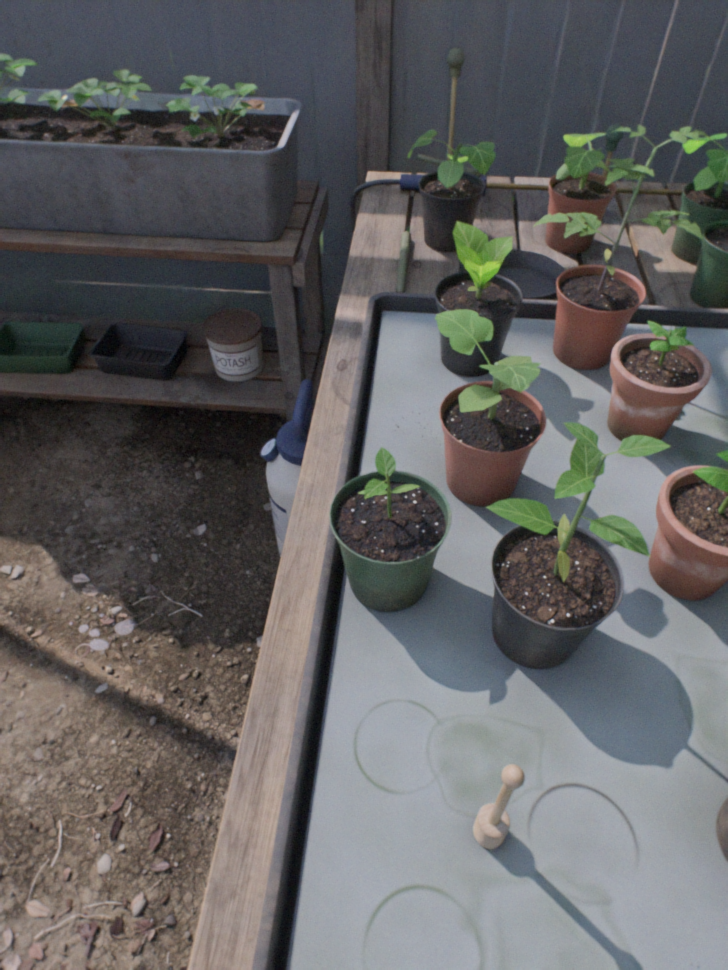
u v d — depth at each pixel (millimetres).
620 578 471
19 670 1352
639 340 659
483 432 577
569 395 730
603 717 490
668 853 431
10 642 1397
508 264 947
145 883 1102
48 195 1227
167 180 1181
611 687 505
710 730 484
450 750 474
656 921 406
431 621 542
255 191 1181
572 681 508
